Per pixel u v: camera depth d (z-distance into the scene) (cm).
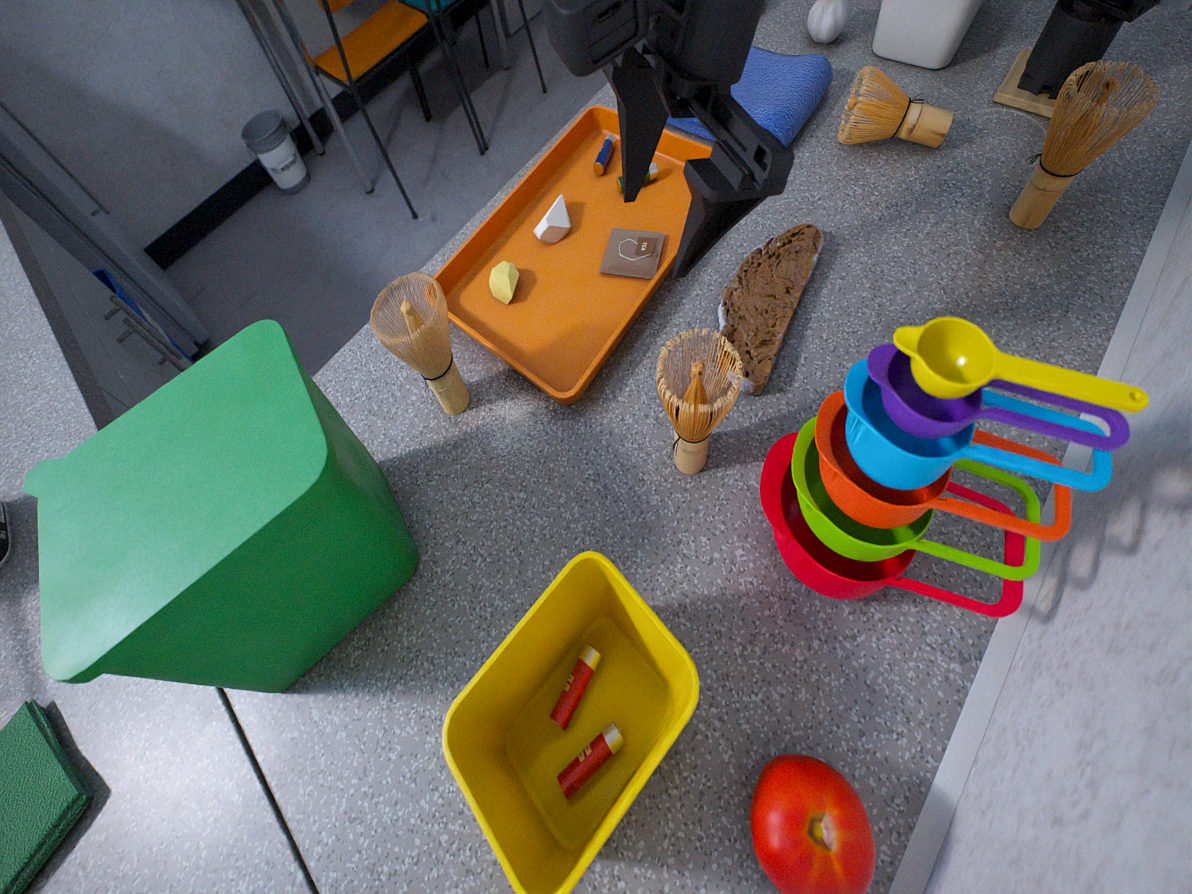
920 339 21.3
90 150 187.8
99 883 33.7
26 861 33.6
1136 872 16.6
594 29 22.6
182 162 210.3
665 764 31.6
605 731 31.5
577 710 33.5
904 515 25.0
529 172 56.0
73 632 24.8
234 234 225.3
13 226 78.2
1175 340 32.6
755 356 42.3
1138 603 23.1
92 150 188.2
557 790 31.7
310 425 28.2
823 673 32.4
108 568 26.1
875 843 28.4
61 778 35.6
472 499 42.0
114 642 24.2
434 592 38.9
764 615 34.5
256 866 32.7
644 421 42.7
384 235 208.2
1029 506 26.5
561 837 30.5
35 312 63.4
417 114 245.4
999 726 28.3
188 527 26.5
